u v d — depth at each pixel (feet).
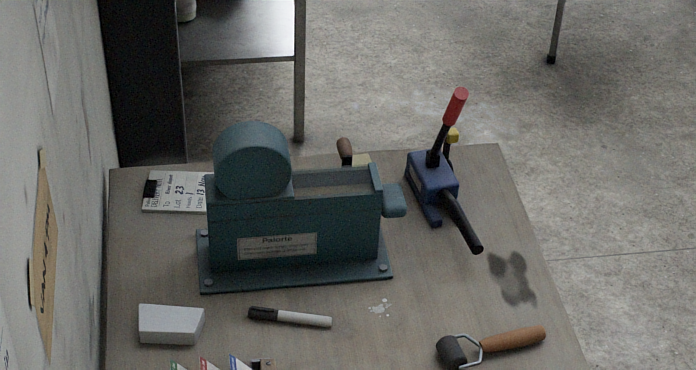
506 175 6.507
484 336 5.539
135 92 7.361
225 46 10.043
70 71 5.014
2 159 3.092
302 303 5.656
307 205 5.528
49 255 3.854
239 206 5.459
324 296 5.700
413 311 5.648
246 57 9.924
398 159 6.577
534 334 5.456
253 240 5.634
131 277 5.743
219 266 5.727
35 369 3.406
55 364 3.852
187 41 10.078
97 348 5.329
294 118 10.490
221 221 5.513
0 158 3.061
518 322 5.622
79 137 5.199
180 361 5.332
